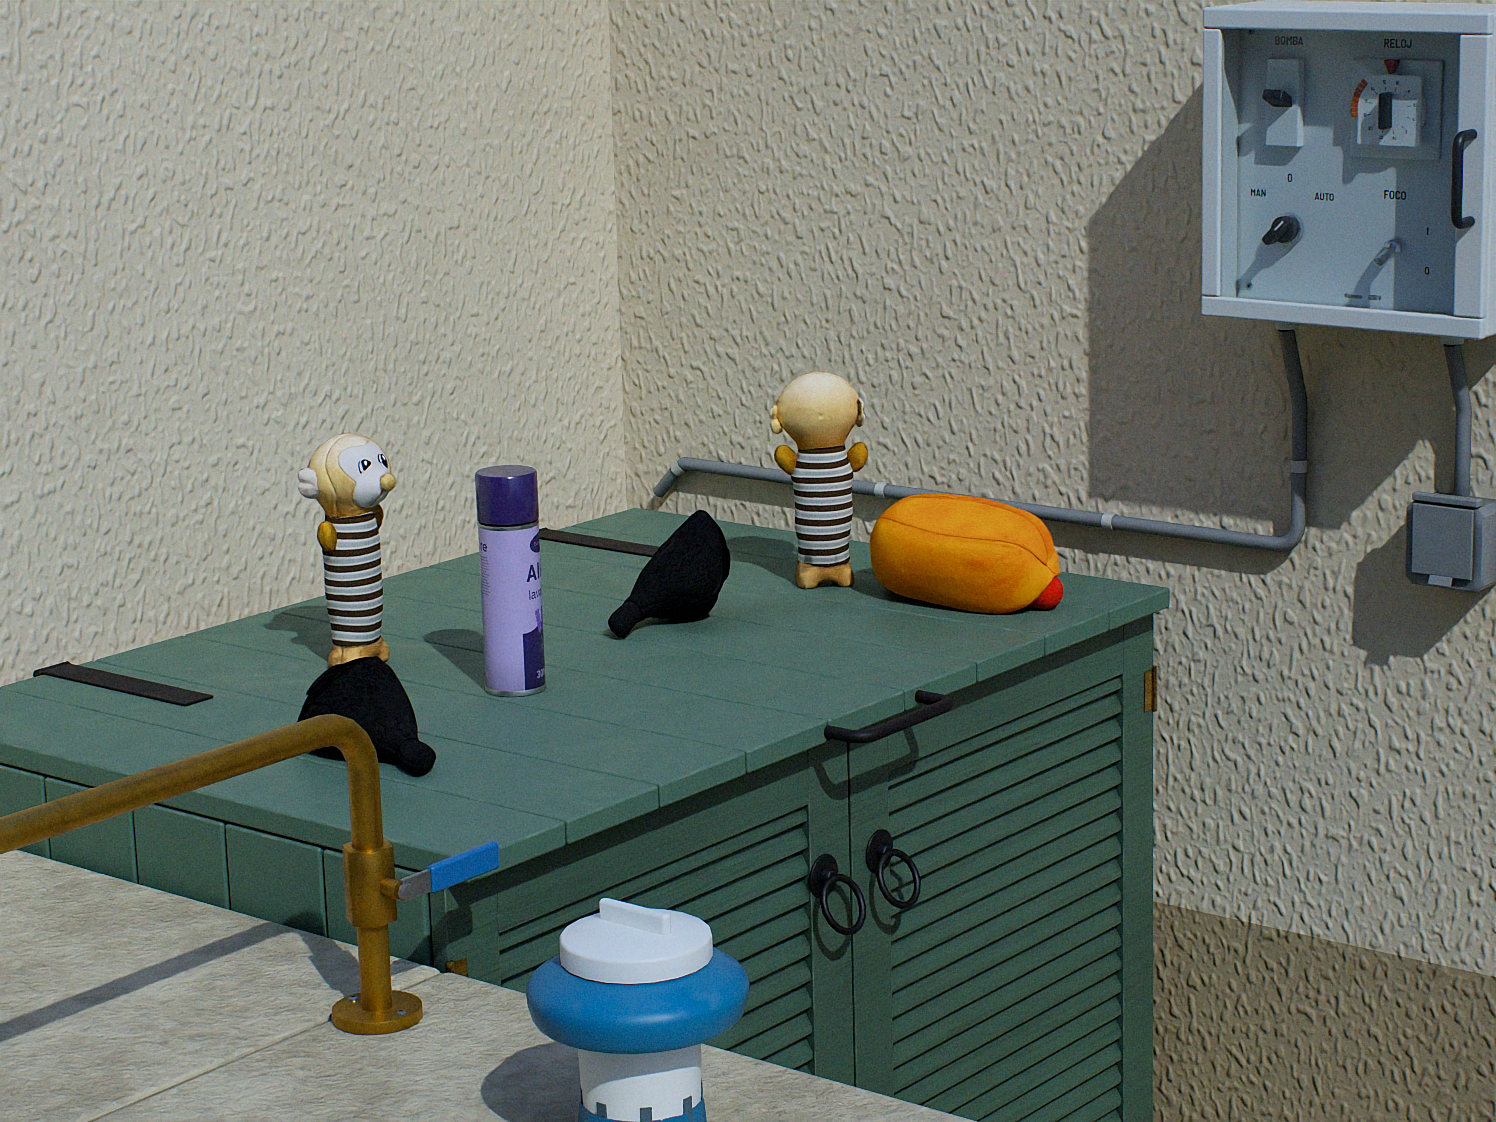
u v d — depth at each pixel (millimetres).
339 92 3362
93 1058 2370
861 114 3478
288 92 3306
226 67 3235
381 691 2770
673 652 3103
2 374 3061
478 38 3517
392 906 2404
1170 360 3289
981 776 3140
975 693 3096
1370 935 3272
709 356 3684
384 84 3413
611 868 2693
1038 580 3193
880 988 3030
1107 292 3321
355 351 3428
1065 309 3358
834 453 3303
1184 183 3237
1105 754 3312
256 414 3326
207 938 2618
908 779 3044
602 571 3444
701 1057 2338
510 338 3617
